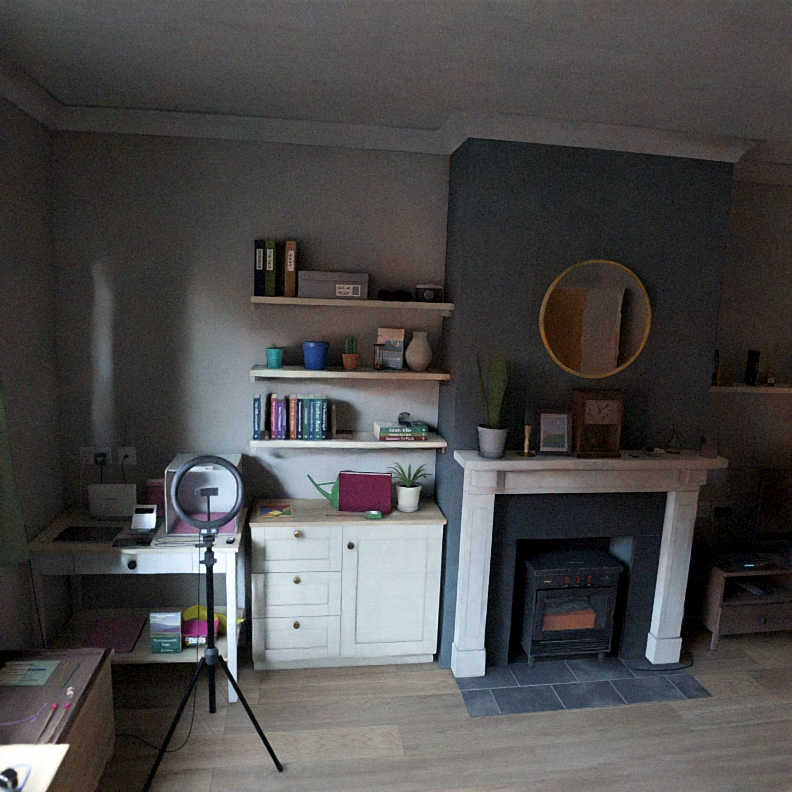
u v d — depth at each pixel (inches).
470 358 111.58
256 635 114.13
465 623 116.14
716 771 94.34
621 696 113.08
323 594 115.10
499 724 104.69
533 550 126.28
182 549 101.43
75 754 76.29
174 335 116.62
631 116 100.64
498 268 109.72
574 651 121.94
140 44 78.16
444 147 117.67
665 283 114.82
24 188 98.33
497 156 106.56
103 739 87.80
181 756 94.04
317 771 92.41
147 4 66.89
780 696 113.77
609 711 108.83
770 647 131.08
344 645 117.03
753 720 106.78
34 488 104.58
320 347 113.26
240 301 117.42
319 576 114.09
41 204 105.19
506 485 112.62
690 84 84.63
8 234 93.32
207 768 91.86
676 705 110.85
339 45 77.14
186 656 106.11
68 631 111.82
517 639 126.58
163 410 118.51
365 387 123.59
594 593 119.37
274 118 109.79
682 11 63.67
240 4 66.60
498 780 91.88
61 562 99.73
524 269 110.44
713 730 104.05
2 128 90.05
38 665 85.75
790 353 136.57
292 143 114.22
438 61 81.24
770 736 102.54
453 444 113.70
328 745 98.13
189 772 90.84
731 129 104.35
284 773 91.69
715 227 114.54
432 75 86.49
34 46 78.99
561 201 109.46
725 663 124.71
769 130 103.43
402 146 116.65
